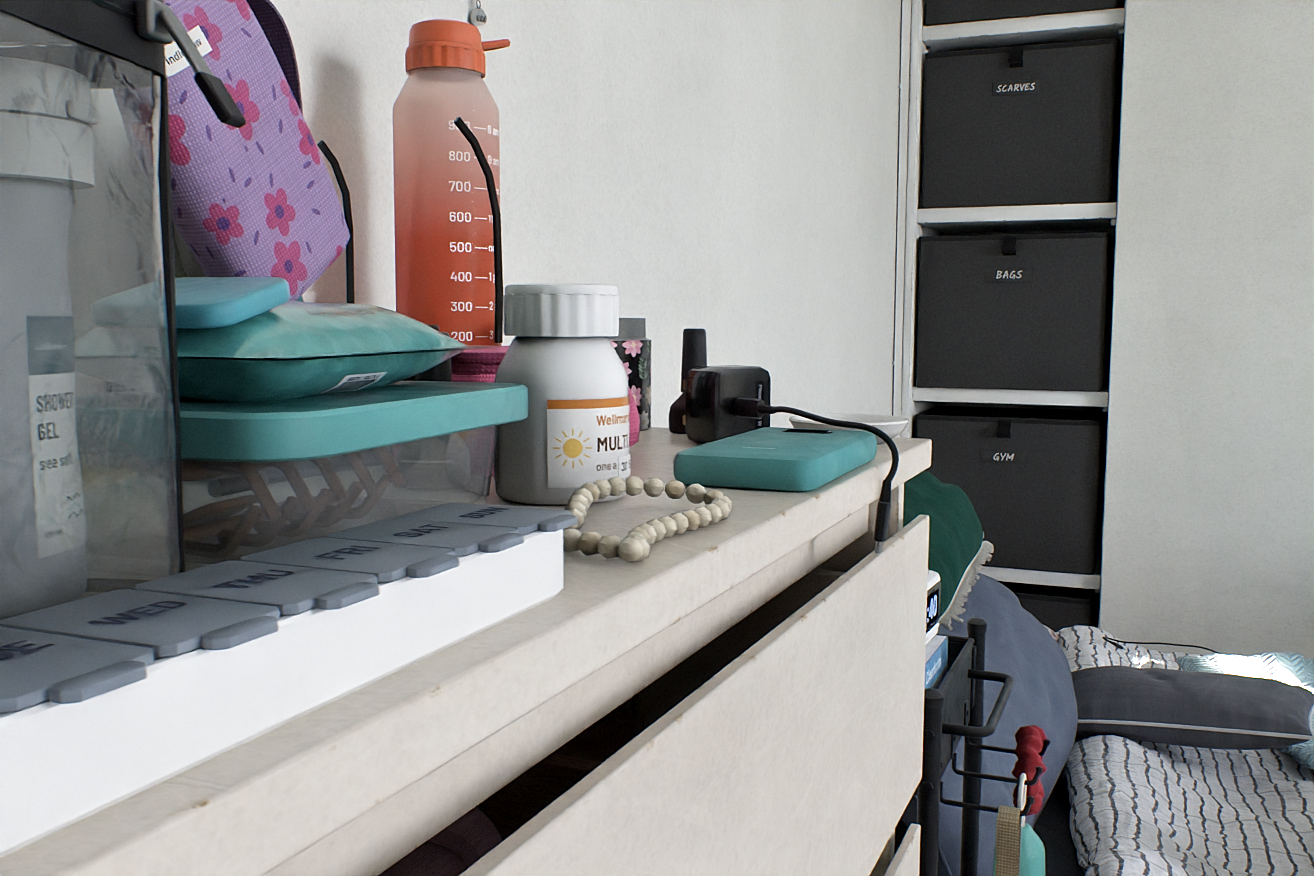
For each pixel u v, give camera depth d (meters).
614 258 1.303
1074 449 2.644
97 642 0.194
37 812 0.170
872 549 0.765
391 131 0.923
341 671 0.234
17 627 0.205
